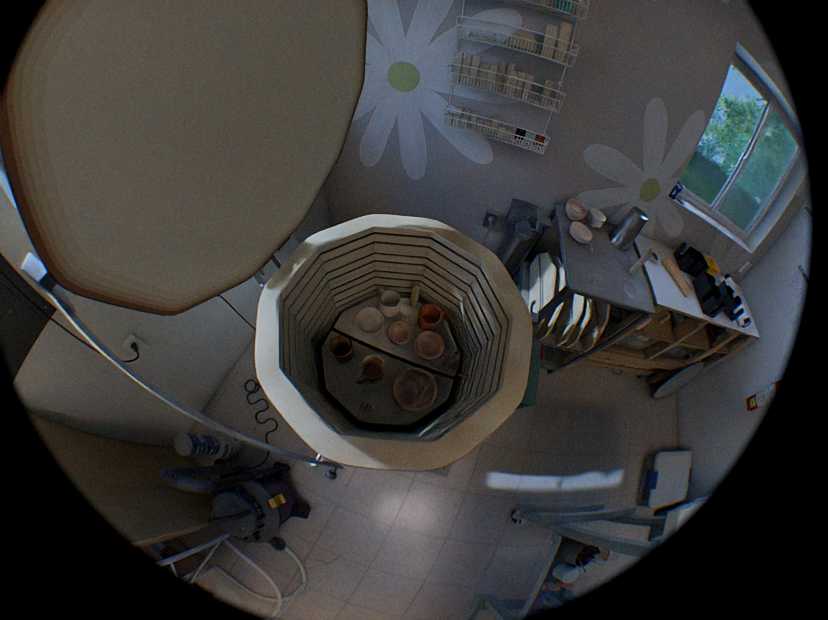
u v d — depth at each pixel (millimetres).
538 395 1123
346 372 781
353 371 787
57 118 58
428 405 655
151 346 616
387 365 814
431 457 324
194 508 316
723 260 645
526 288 1249
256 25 222
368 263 916
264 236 509
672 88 487
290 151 462
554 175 1016
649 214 855
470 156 1149
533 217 1126
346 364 804
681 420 626
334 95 504
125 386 453
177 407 180
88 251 126
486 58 822
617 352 937
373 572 361
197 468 357
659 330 753
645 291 678
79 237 112
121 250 174
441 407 871
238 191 366
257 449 821
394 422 656
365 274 955
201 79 199
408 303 1019
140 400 511
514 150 1033
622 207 923
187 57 165
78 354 279
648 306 623
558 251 1270
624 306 663
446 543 503
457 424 379
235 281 457
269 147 393
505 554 392
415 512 658
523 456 851
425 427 594
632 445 691
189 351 829
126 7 69
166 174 213
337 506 660
